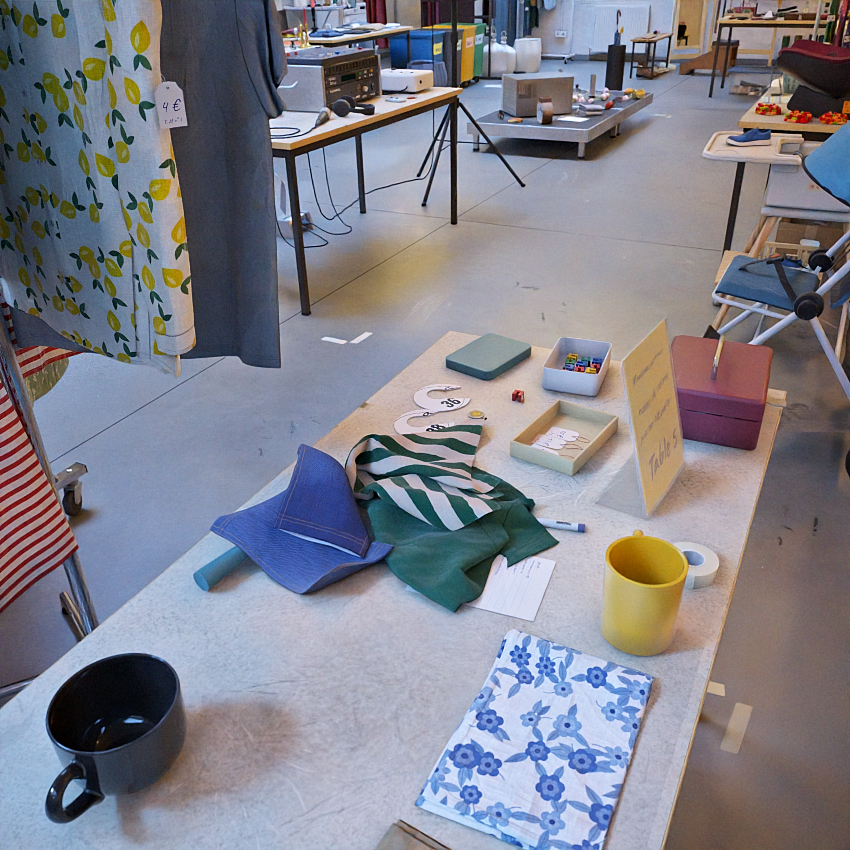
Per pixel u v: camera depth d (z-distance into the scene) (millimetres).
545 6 11289
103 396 2933
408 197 5283
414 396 1296
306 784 692
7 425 1359
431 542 945
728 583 900
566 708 750
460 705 762
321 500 978
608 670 778
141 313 1121
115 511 2312
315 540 940
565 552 953
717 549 951
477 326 3409
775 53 10736
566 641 829
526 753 709
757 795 1487
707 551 919
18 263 1260
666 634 797
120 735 730
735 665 1759
